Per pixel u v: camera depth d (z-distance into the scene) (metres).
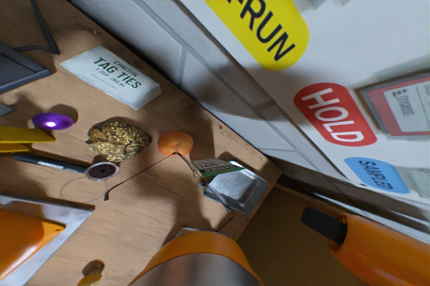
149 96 0.260
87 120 0.238
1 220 0.173
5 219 0.176
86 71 0.204
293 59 0.118
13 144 0.188
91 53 0.208
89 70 0.205
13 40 0.204
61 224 0.208
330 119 0.156
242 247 0.522
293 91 0.149
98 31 0.251
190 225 0.310
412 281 0.057
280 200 0.583
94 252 0.233
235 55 0.148
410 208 0.260
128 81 0.228
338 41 0.092
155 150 0.285
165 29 0.189
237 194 0.369
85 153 0.234
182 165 0.309
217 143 0.353
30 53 0.211
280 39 0.110
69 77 0.230
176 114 0.309
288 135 0.265
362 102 0.119
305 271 0.357
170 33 0.191
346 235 0.079
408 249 0.065
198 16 0.131
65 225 0.210
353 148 0.178
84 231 0.229
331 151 0.212
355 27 0.082
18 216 0.186
